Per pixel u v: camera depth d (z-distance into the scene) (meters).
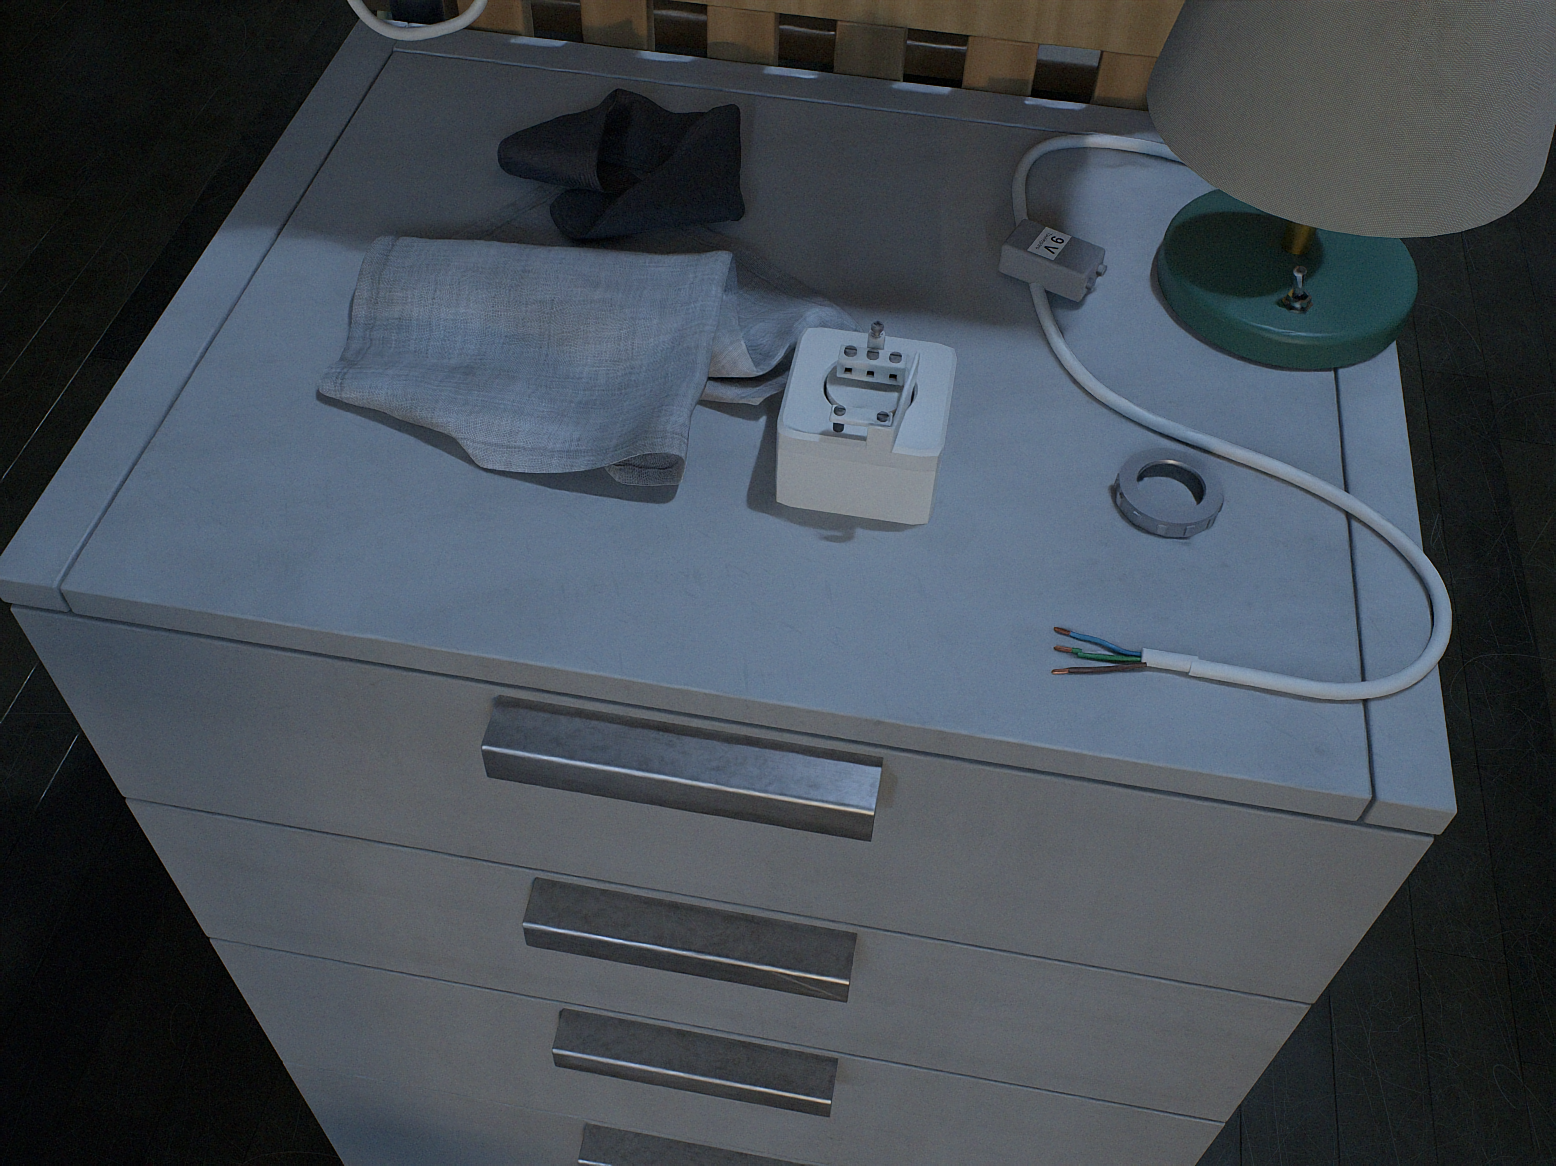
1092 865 0.633
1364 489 0.662
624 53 0.870
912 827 0.635
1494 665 1.605
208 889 0.816
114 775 0.731
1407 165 0.598
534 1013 0.869
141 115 2.186
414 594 0.612
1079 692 0.589
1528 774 1.518
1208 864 0.616
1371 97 0.583
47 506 0.638
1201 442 0.672
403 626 0.601
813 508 0.646
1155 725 0.579
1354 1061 1.323
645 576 0.621
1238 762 0.570
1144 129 0.834
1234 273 0.719
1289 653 0.603
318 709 0.648
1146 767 0.571
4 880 1.403
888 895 0.685
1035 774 0.590
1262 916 0.640
